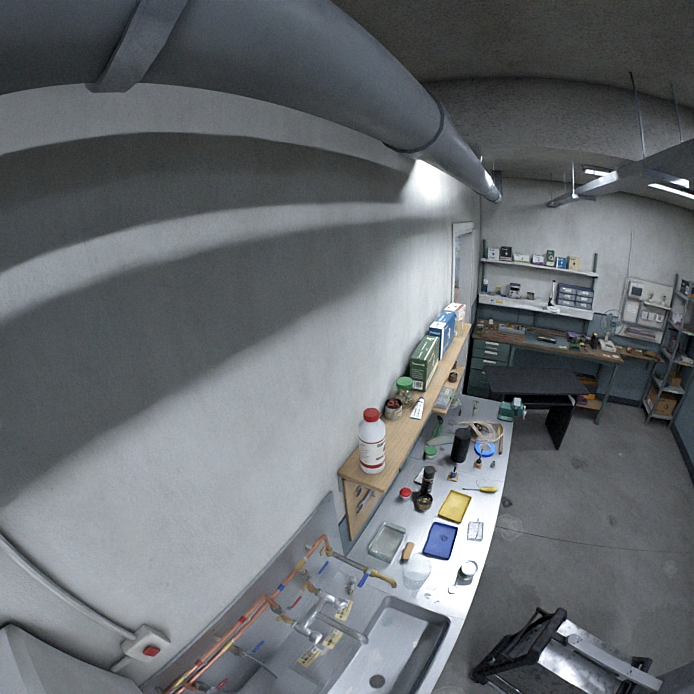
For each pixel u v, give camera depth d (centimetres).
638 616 73.5
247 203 45.4
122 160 25.7
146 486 36.0
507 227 305.5
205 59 10.0
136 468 34.5
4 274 16.7
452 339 169.8
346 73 16.9
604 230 237.2
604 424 265.7
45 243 20.4
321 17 11.4
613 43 22.7
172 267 36.5
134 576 32.2
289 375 63.3
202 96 31.6
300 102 18.9
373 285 91.2
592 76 41.5
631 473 191.4
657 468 180.5
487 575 156.5
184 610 40.7
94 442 28.8
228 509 51.7
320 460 80.2
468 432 156.8
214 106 34.1
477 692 79.3
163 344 37.3
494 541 181.2
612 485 189.4
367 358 95.6
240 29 9.0
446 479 149.0
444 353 157.1
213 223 40.7
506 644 97.0
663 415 224.8
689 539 95.6
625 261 233.8
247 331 51.2
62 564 21.5
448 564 102.8
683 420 191.0
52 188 19.2
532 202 275.8
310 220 60.4
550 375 254.1
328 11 11.4
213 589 48.2
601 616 91.6
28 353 20.6
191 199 36.4
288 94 17.1
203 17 7.1
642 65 23.5
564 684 40.1
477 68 59.4
